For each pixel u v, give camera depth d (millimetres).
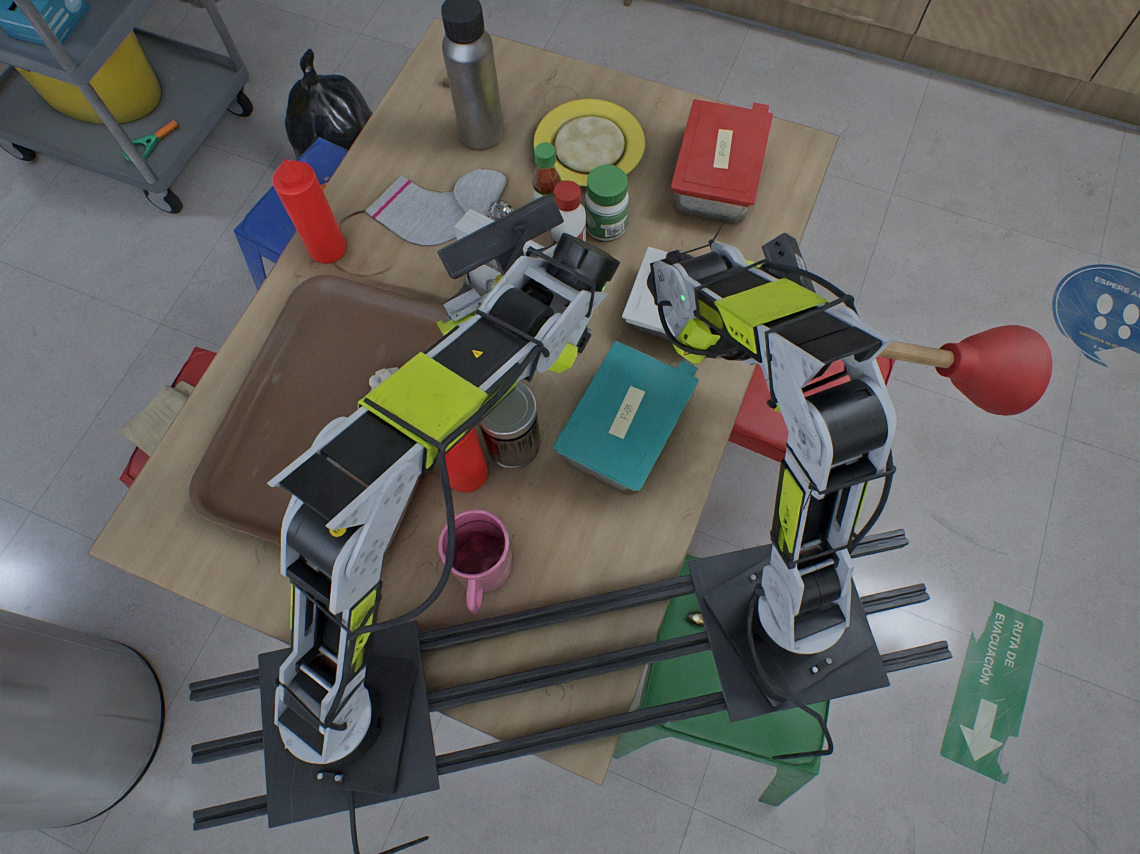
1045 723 1631
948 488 1825
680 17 2405
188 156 2059
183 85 2142
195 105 2114
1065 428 1875
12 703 1227
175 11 2461
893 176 2163
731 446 1876
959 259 2058
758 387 1437
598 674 969
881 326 1989
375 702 894
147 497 1075
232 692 963
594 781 930
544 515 1053
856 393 634
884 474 664
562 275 778
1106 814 1565
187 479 1083
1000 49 2094
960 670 1674
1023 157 2178
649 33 2383
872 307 2010
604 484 1068
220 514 1050
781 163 1265
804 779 1254
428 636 976
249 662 1711
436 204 1245
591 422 1030
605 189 1130
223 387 1135
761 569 970
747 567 994
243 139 2261
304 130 2038
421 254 1214
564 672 960
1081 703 1644
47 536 1828
